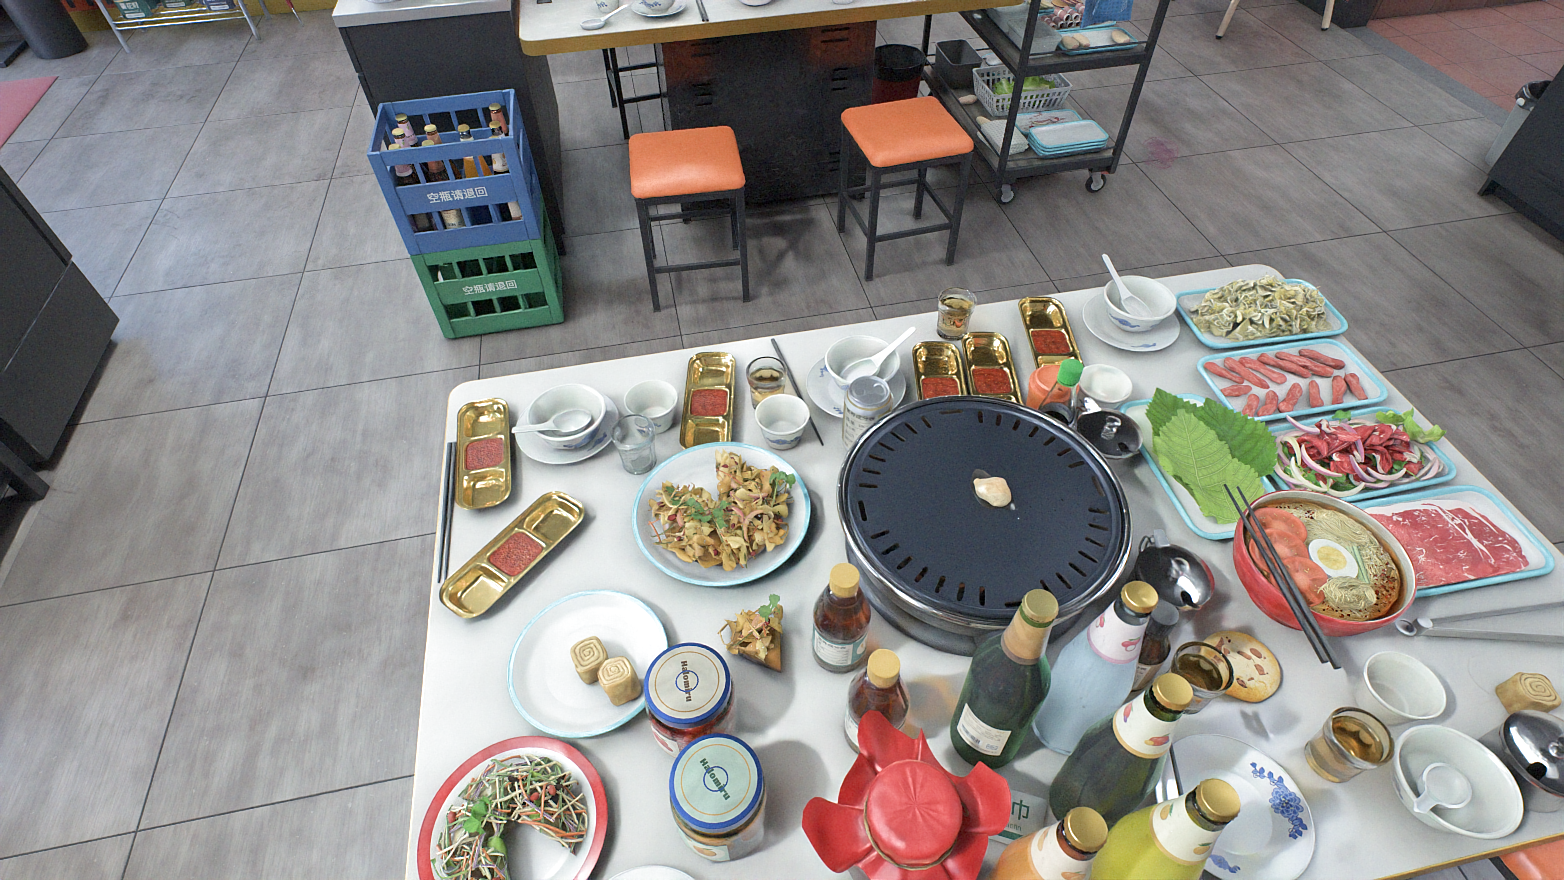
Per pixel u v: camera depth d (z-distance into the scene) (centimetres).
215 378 240.4
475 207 229.0
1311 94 342.1
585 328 252.0
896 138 236.9
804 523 105.8
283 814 158.3
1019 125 296.8
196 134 338.4
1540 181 268.2
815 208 293.2
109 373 242.8
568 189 304.8
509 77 230.0
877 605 99.4
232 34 405.1
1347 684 93.2
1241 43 375.7
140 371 243.1
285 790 161.3
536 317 249.2
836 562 105.4
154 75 376.1
